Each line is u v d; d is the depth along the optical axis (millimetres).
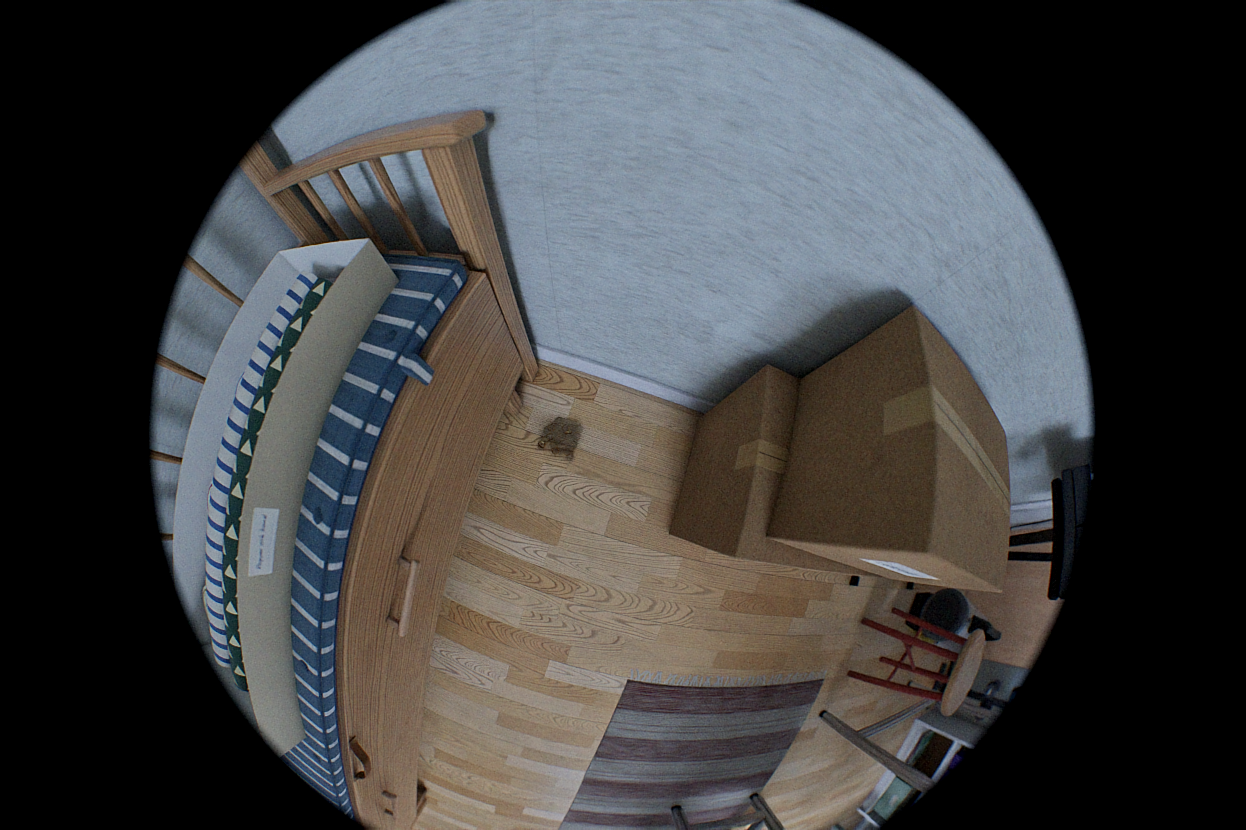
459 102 143
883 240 184
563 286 476
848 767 487
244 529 111
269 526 145
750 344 472
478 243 294
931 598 629
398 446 293
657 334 543
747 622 675
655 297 442
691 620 664
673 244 326
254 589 110
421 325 276
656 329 528
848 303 292
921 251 163
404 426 288
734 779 494
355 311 226
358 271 205
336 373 227
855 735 399
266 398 174
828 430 331
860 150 114
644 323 521
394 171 229
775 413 431
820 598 712
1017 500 403
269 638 110
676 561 700
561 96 148
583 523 698
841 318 323
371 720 208
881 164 113
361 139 122
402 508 326
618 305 491
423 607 422
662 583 682
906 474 182
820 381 386
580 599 649
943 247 139
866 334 322
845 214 185
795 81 84
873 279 237
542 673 579
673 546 709
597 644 621
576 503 708
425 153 155
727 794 467
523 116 172
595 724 548
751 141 159
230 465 142
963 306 175
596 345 654
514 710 532
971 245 110
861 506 227
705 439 678
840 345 372
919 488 162
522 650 591
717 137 167
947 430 163
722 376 610
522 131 192
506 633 598
